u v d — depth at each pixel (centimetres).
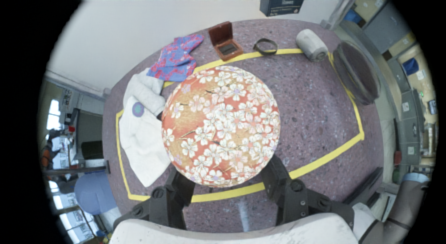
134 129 20.2
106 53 12.6
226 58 22.1
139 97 20.6
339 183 17.9
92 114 63.4
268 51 23.0
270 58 22.8
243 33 24.4
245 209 19.1
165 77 22.4
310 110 20.7
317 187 18.5
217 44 22.1
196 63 23.8
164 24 18.0
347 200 15.9
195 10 17.7
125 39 14.2
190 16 19.2
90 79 13.8
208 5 17.3
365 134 18.6
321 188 18.4
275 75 22.1
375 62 19.3
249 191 19.6
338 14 14.0
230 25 17.6
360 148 18.3
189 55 22.5
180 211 5.5
